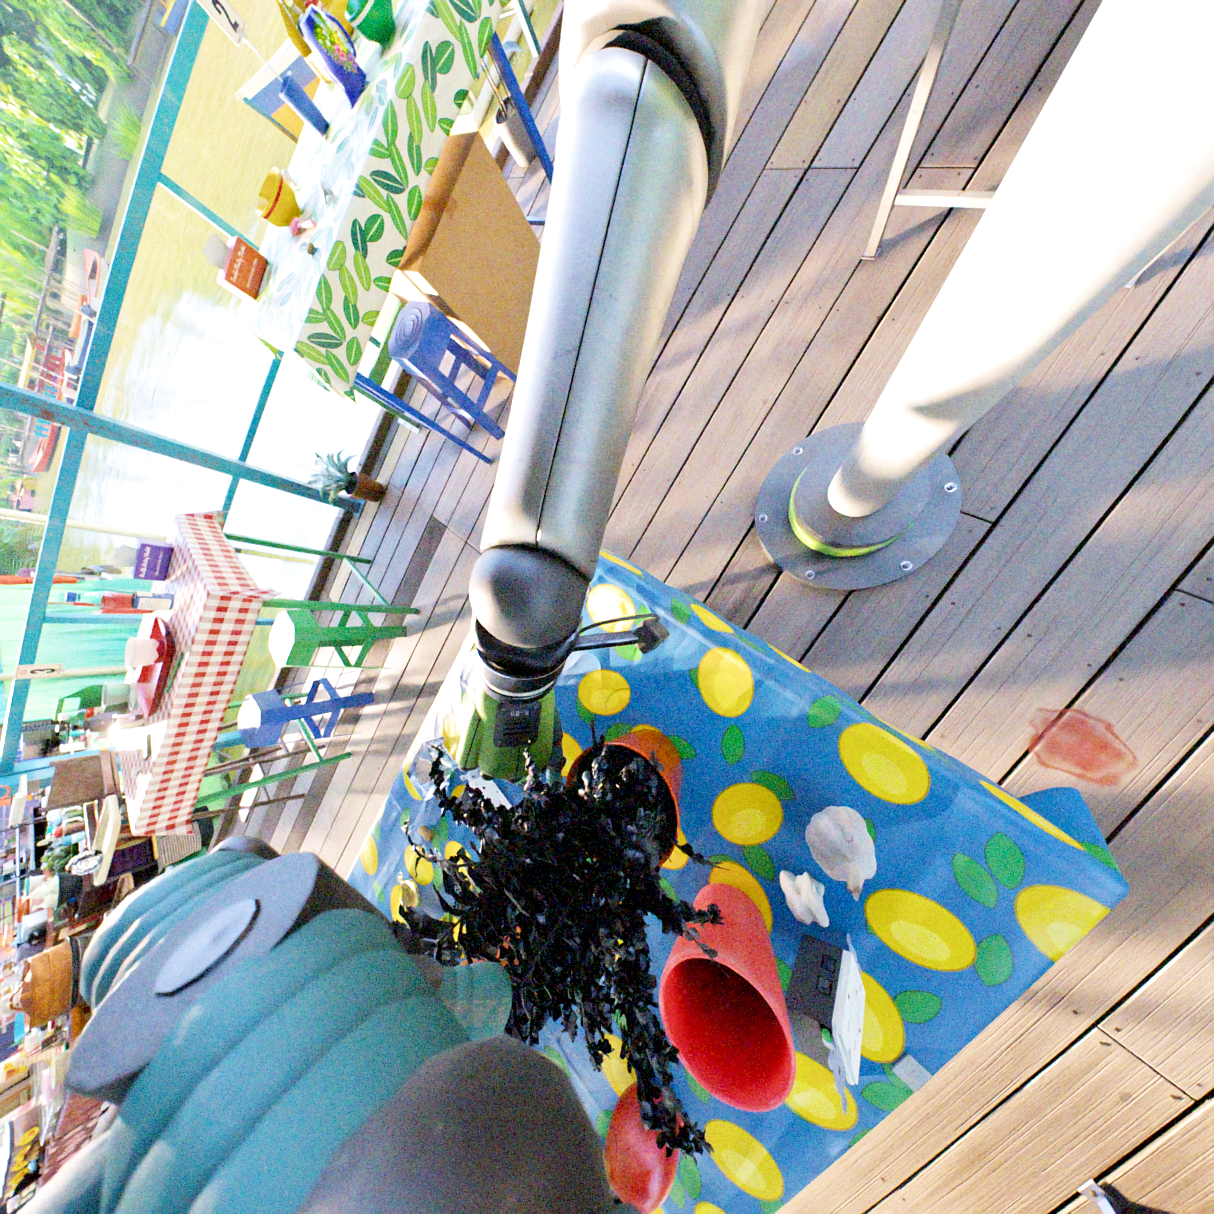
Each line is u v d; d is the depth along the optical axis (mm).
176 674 1066
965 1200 708
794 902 275
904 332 899
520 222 1180
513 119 1464
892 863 264
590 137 108
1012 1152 686
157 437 1279
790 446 1001
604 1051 143
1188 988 610
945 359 358
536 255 1282
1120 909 657
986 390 370
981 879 241
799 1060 278
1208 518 650
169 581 1188
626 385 141
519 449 138
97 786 1442
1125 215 210
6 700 3060
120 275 1082
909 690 835
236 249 965
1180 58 156
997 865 238
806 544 916
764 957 242
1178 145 177
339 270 850
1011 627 774
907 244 913
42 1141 2560
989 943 236
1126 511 700
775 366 1039
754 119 1136
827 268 997
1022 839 234
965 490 818
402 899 487
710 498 1093
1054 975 687
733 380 1105
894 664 852
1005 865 236
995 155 842
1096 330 739
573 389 130
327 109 937
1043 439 765
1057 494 749
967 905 243
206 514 1310
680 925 147
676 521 1136
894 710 844
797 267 1036
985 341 318
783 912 292
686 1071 315
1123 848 662
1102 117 186
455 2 753
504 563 153
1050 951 223
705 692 337
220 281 994
